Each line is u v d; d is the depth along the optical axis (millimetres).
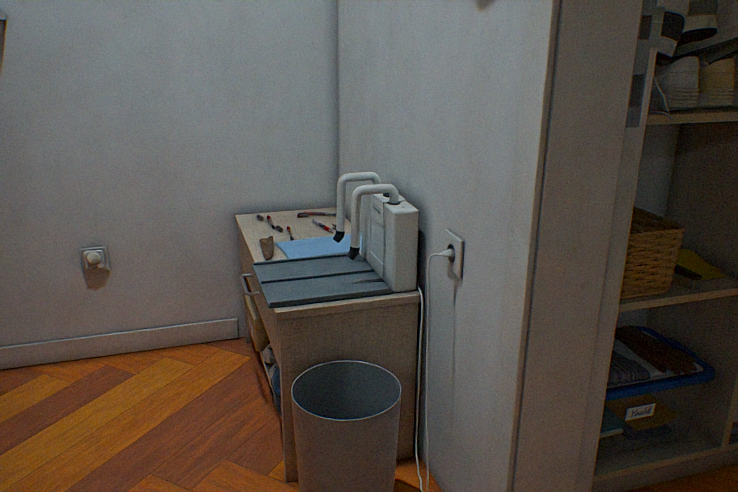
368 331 1511
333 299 1471
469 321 1314
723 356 1535
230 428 1787
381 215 1549
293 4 2004
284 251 1773
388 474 1378
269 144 2120
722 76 1271
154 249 2113
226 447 1707
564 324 1105
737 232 1464
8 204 1935
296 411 1330
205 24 1944
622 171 1055
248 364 2124
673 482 1590
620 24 954
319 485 1345
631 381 1473
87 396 1934
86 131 1937
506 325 1136
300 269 1638
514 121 1073
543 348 1108
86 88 1900
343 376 1502
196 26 1938
